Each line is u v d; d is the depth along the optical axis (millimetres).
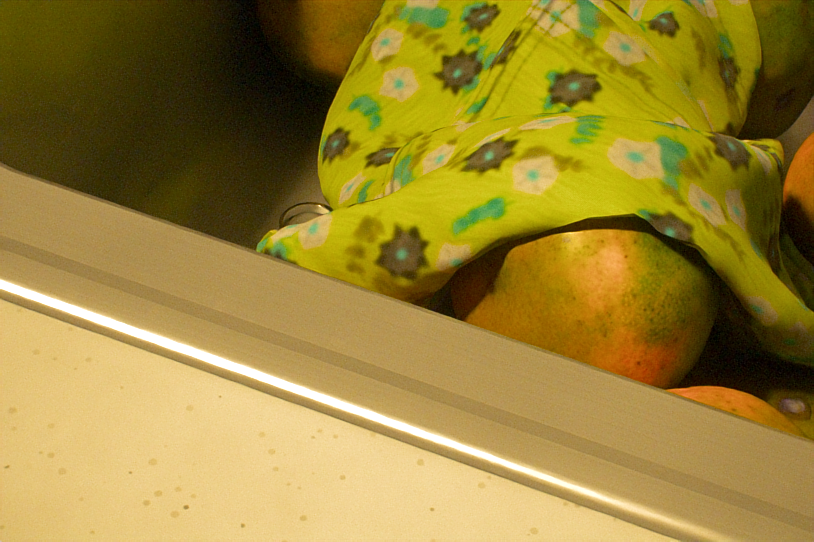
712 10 715
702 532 440
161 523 437
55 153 661
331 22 740
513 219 564
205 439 453
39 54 630
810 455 457
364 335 474
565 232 562
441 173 584
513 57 677
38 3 620
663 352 567
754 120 738
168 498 442
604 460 451
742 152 600
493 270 580
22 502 439
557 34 676
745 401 549
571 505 446
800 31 726
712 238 568
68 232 491
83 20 651
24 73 625
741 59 715
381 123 698
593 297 558
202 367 466
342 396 459
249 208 744
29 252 485
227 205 744
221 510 440
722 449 457
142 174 725
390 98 701
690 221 565
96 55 668
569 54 673
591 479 447
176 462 448
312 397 460
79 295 476
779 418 550
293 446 453
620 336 561
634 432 459
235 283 483
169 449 451
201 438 453
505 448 452
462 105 693
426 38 708
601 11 680
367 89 705
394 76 704
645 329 562
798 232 690
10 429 452
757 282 577
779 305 582
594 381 468
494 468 450
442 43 706
